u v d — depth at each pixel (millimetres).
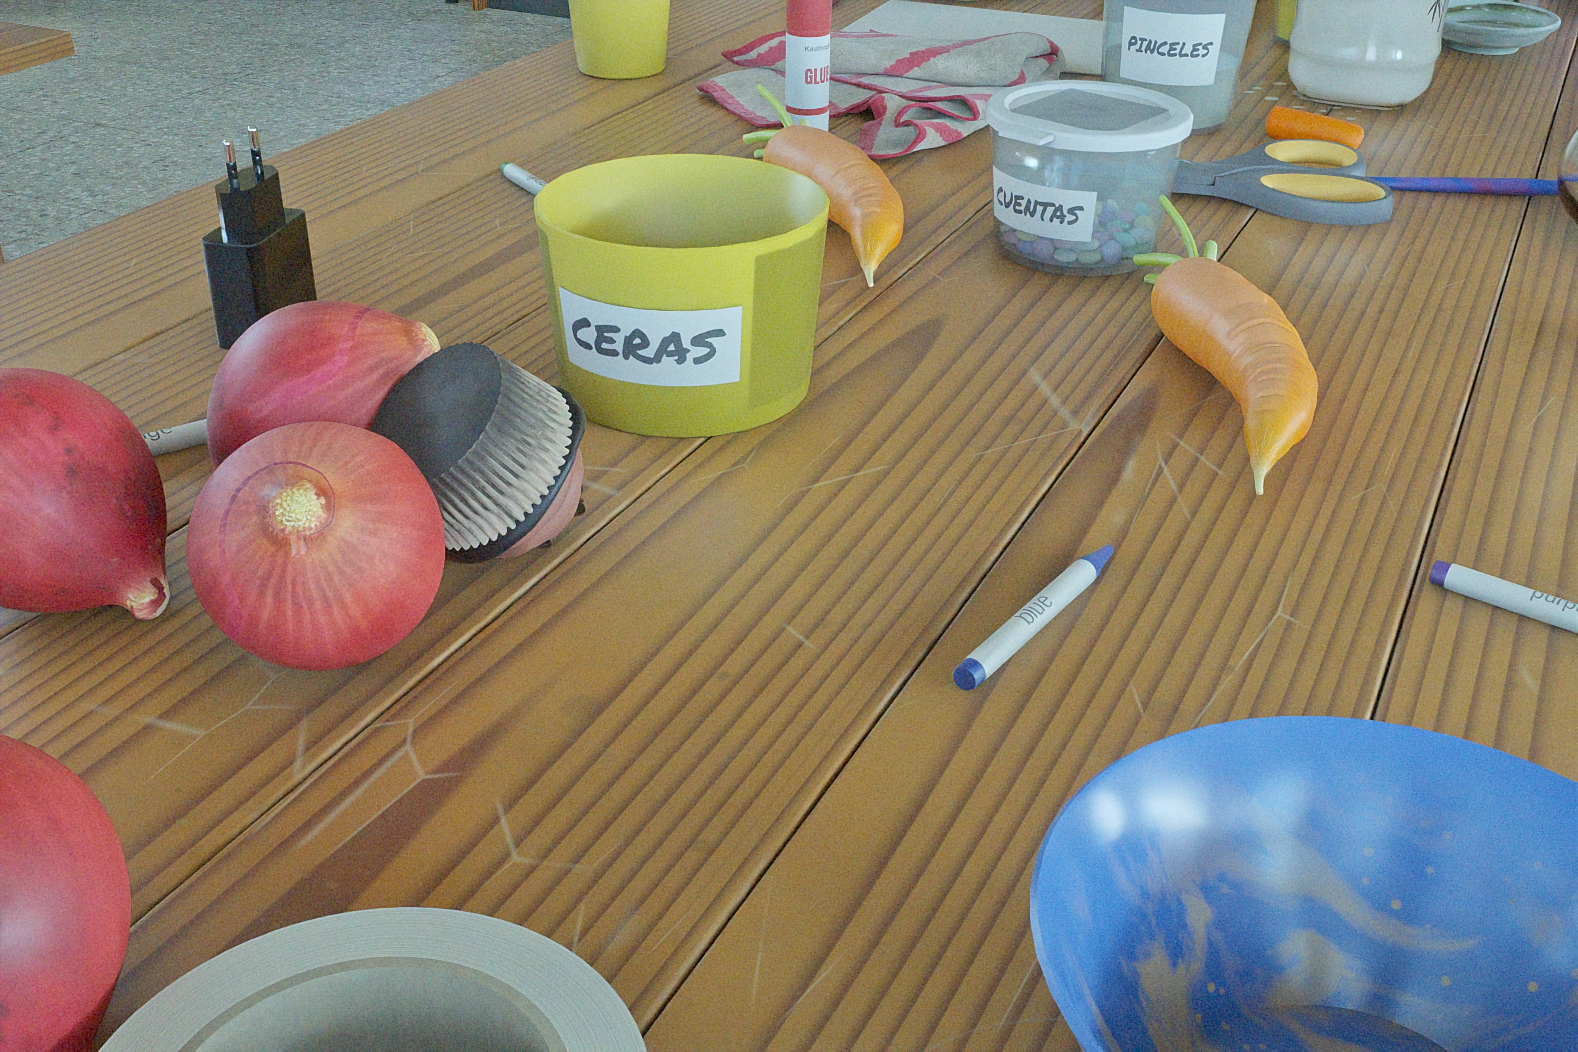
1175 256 722
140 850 411
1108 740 455
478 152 908
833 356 676
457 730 456
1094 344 690
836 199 776
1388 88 989
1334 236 809
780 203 653
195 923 389
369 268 756
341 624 441
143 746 447
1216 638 500
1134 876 353
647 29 1029
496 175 874
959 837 419
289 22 4292
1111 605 515
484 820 423
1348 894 367
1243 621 508
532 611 508
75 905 327
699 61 1084
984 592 521
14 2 4472
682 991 373
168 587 501
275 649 446
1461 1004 355
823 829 421
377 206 830
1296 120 930
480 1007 344
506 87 1024
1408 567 537
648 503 568
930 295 735
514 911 394
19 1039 320
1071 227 743
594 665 483
